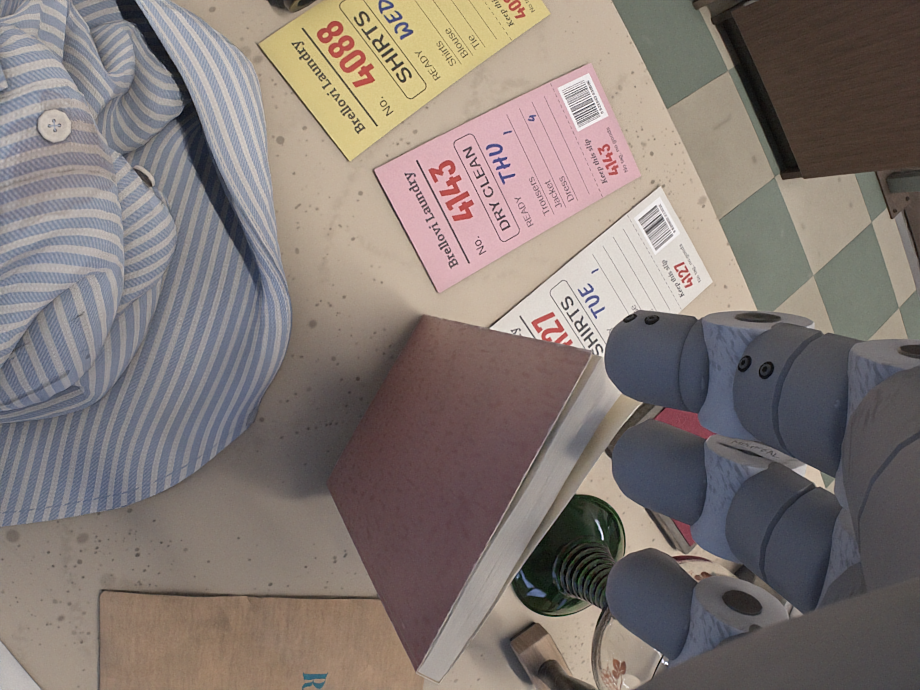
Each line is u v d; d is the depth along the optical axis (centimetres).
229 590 33.6
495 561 18.3
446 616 18.1
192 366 31.2
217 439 32.0
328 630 35.1
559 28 35.5
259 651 34.4
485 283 36.1
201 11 29.1
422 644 18.4
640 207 38.7
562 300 37.7
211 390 31.5
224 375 31.5
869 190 171.1
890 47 108.9
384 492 26.7
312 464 34.2
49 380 24.3
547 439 18.7
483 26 33.8
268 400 33.0
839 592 10.1
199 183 30.1
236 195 28.4
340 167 32.5
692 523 15.8
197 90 26.5
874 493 6.6
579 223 37.6
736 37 145.5
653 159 38.7
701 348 13.6
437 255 34.8
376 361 34.6
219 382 31.5
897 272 179.8
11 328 21.1
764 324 12.7
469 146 34.5
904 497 5.8
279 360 31.7
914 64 106.7
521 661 38.4
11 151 19.5
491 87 34.6
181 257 30.3
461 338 28.4
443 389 27.1
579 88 36.2
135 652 31.3
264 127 29.7
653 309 40.0
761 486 13.7
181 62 26.0
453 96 34.0
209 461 32.3
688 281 40.6
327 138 32.1
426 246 34.5
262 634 34.3
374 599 36.2
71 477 29.9
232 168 28.1
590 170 37.2
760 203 157.1
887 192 172.9
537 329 37.4
